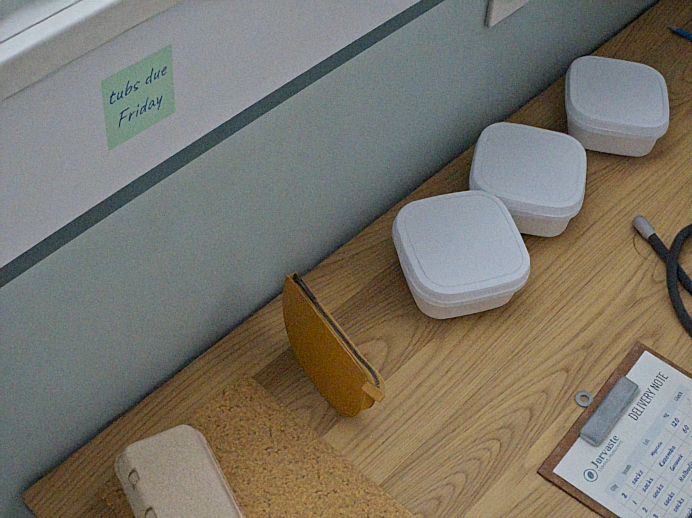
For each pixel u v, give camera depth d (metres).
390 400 1.158
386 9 1.105
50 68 0.756
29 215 0.859
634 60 1.591
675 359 1.213
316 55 1.054
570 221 1.354
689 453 1.122
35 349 0.964
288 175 1.141
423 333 1.222
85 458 1.087
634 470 1.105
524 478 1.100
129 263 1.005
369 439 1.124
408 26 1.158
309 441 1.115
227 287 1.173
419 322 1.232
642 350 1.215
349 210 1.296
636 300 1.271
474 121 1.432
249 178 1.085
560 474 1.099
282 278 1.260
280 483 1.079
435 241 1.219
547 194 1.287
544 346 1.218
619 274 1.298
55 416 1.049
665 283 1.291
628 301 1.269
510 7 1.304
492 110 1.458
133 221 0.974
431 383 1.176
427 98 1.289
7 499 1.062
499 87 1.433
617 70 1.459
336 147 1.186
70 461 1.084
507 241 1.228
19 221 0.853
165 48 0.874
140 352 1.108
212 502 0.984
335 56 1.081
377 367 1.187
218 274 1.143
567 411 1.159
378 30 1.116
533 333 1.230
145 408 1.134
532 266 1.299
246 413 1.134
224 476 1.037
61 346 0.993
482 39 1.314
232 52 0.948
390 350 1.203
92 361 1.048
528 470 1.107
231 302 1.199
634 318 1.252
